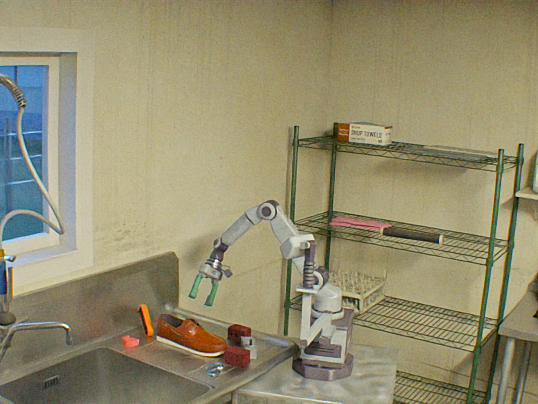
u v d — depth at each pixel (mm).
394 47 3525
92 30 2303
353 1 3612
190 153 2871
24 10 2050
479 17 3244
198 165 2928
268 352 2496
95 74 2359
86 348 2420
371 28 3580
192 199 2928
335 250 3903
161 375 2312
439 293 3585
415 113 3518
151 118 2639
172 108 2733
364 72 3643
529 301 3125
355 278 3686
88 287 2419
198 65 2824
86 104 2341
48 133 2337
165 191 2774
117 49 2427
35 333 2229
